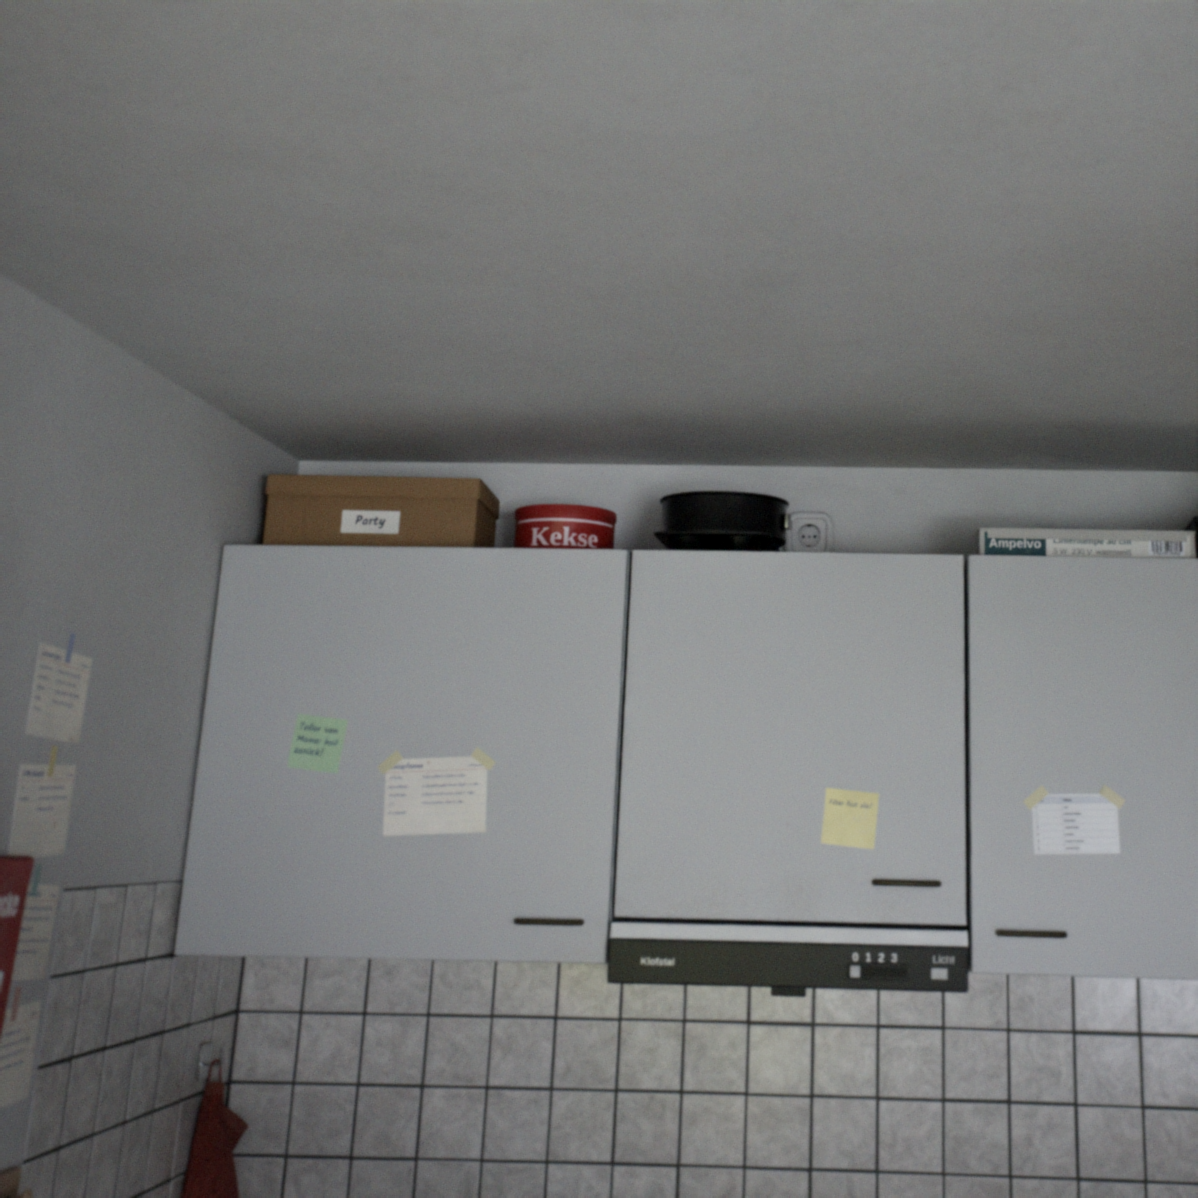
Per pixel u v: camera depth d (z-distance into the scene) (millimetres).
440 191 1782
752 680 2674
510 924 2589
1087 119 1567
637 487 3099
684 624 2702
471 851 2621
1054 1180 2750
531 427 2835
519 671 2693
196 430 2673
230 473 2812
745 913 2579
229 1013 2844
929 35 1409
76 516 2284
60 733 2247
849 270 2005
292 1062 2849
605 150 1664
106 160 1719
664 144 1646
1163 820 2590
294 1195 2794
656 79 1503
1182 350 2302
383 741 2672
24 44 1465
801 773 2632
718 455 3018
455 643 2710
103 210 1861
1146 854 2578
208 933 2605
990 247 1915
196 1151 2674
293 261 2017
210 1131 2686
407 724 2678
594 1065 2827
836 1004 2836
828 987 2520
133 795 2467
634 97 1541
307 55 1472
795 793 2624
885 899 2576
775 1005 2840
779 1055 2818
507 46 1446
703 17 1386
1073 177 1706
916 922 2565
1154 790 2603
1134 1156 2755
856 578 2711
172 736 2598
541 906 2594
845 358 2379
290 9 1389
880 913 2570
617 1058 2829
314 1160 2807
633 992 2855
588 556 2739
